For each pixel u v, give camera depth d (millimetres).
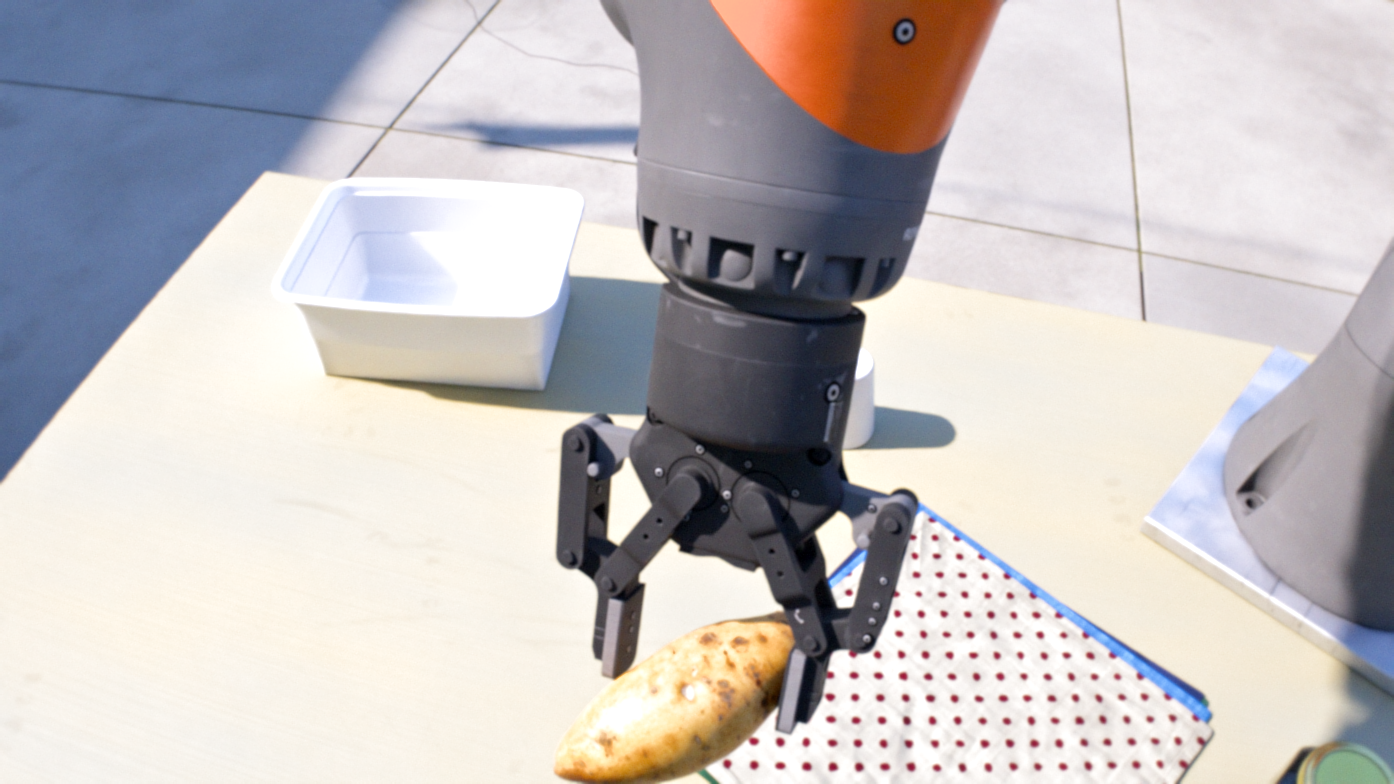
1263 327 2160
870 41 320
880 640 772
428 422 914
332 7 3040
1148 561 828
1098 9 3137
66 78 2781
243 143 2544
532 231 996
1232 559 807
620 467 436
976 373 969
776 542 400
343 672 747
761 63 324
